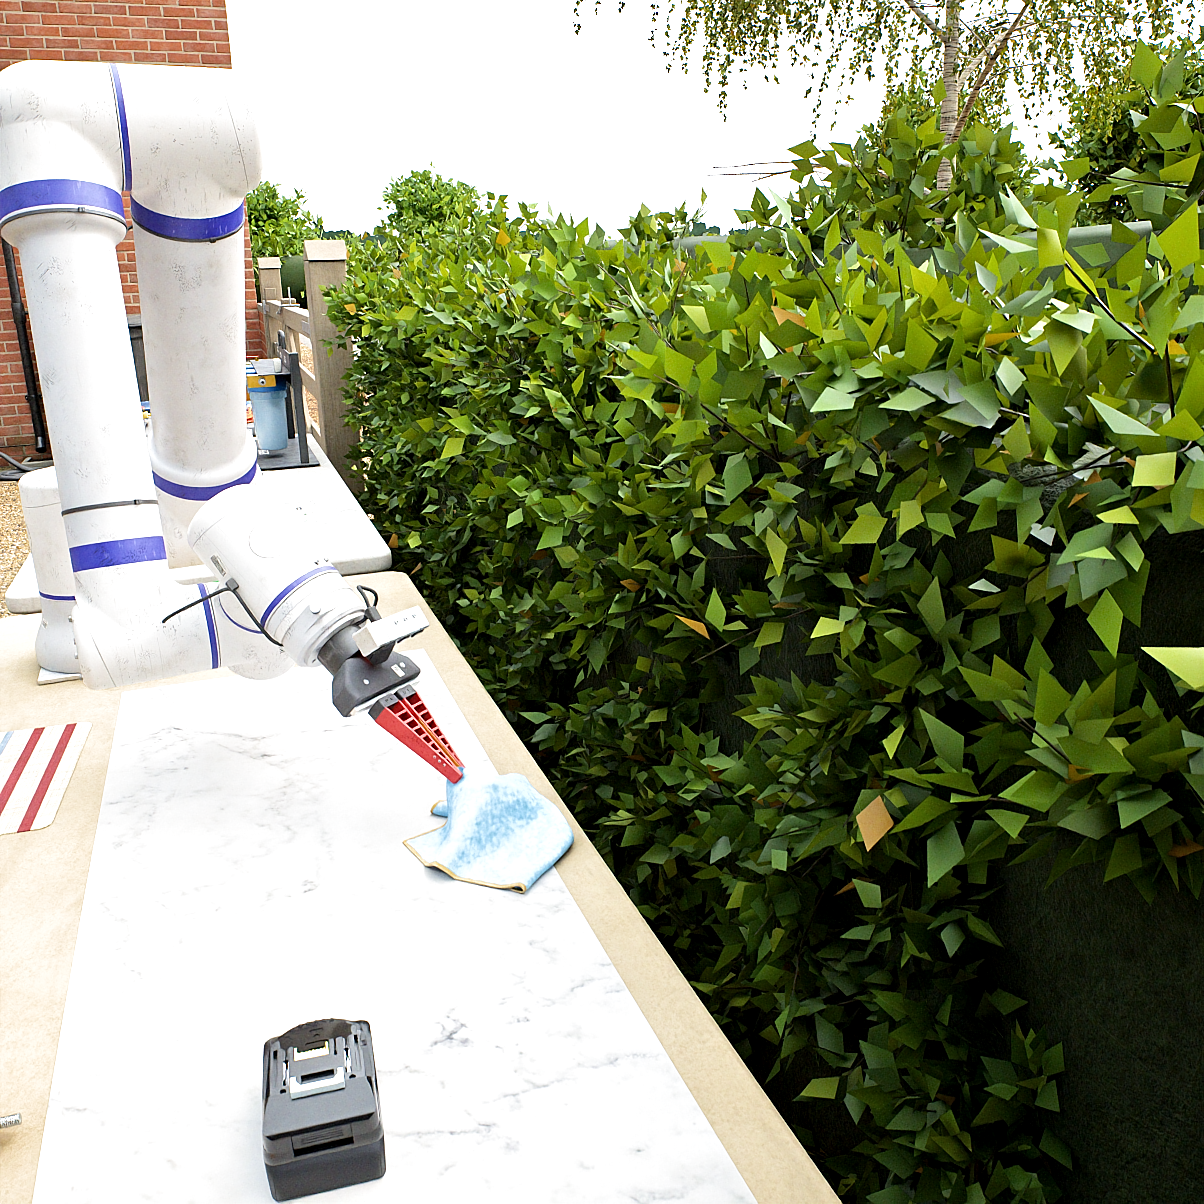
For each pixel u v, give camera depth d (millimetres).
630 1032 765
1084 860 676
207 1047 753
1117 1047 717
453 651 1542
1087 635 701
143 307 1254
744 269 881
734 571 1197
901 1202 820
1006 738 720
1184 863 606
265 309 6731
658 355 806
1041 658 627
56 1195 626
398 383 2559
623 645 1585
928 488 812
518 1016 783
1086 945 736
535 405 1519
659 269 1358
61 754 1223
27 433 7271
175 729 1289
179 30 6882
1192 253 524
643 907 1303
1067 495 616
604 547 1610
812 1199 621
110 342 1062
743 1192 627
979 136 8319
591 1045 752
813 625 1045
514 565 1983
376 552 2091
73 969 839
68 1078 722
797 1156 653
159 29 6838
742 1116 686
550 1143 666
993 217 8326
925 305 683
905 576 861
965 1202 763
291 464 3011
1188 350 658
